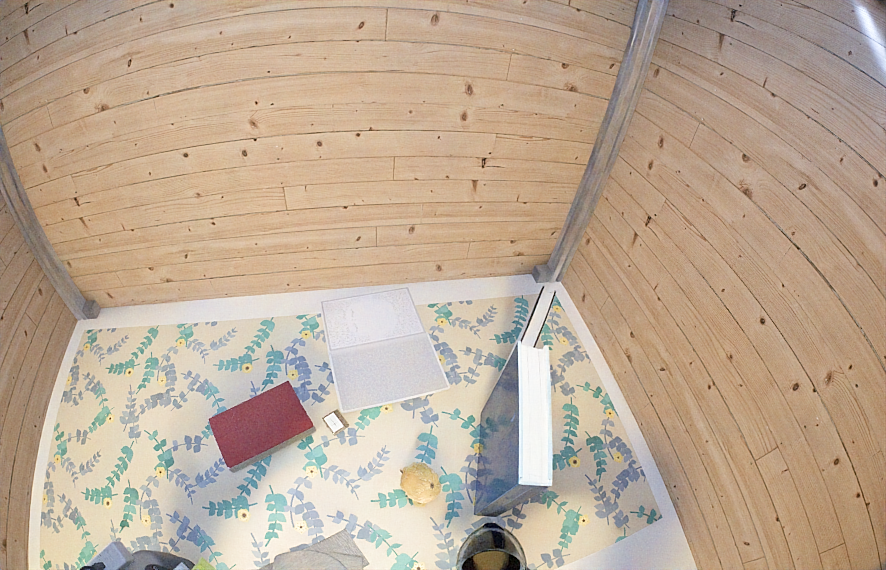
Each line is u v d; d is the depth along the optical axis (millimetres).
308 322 769
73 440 453
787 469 310
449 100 577
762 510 335
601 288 792
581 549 485
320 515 496
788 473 307
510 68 549
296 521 482
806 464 279
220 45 409
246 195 618
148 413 550
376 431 619
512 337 806
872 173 184
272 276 778
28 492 322
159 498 445
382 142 612
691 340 536
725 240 452
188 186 566
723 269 461
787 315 345
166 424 546
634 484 572
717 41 367
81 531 337
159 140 483
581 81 584
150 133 467
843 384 243
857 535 146
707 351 499
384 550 470
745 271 418
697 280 518
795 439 309
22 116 312
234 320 743
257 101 497
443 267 879
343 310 770
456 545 488
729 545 378
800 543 241
